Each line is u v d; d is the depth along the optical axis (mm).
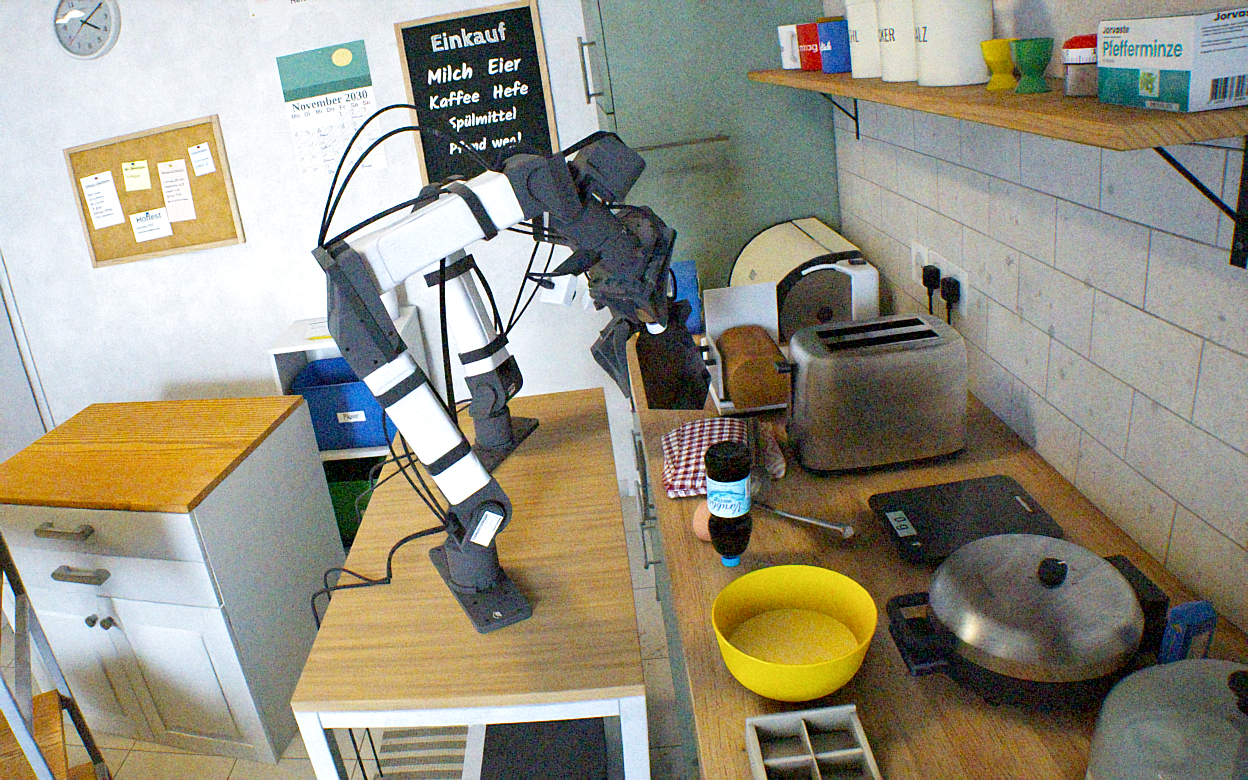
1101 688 638
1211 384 719
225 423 2203
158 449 2104
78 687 2137
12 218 2999
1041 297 1050
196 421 2255
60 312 3093
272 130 2754
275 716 2013
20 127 2879
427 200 1261
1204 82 548
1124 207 832
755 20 1881
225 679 1935
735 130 1971
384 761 1953
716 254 2074
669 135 2000
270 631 2039
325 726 884
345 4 2590
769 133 1960
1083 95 720
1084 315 943
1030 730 662
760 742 739
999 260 1168
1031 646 652
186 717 2030
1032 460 1081
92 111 2821
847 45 1386
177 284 2981
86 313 3077
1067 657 635
